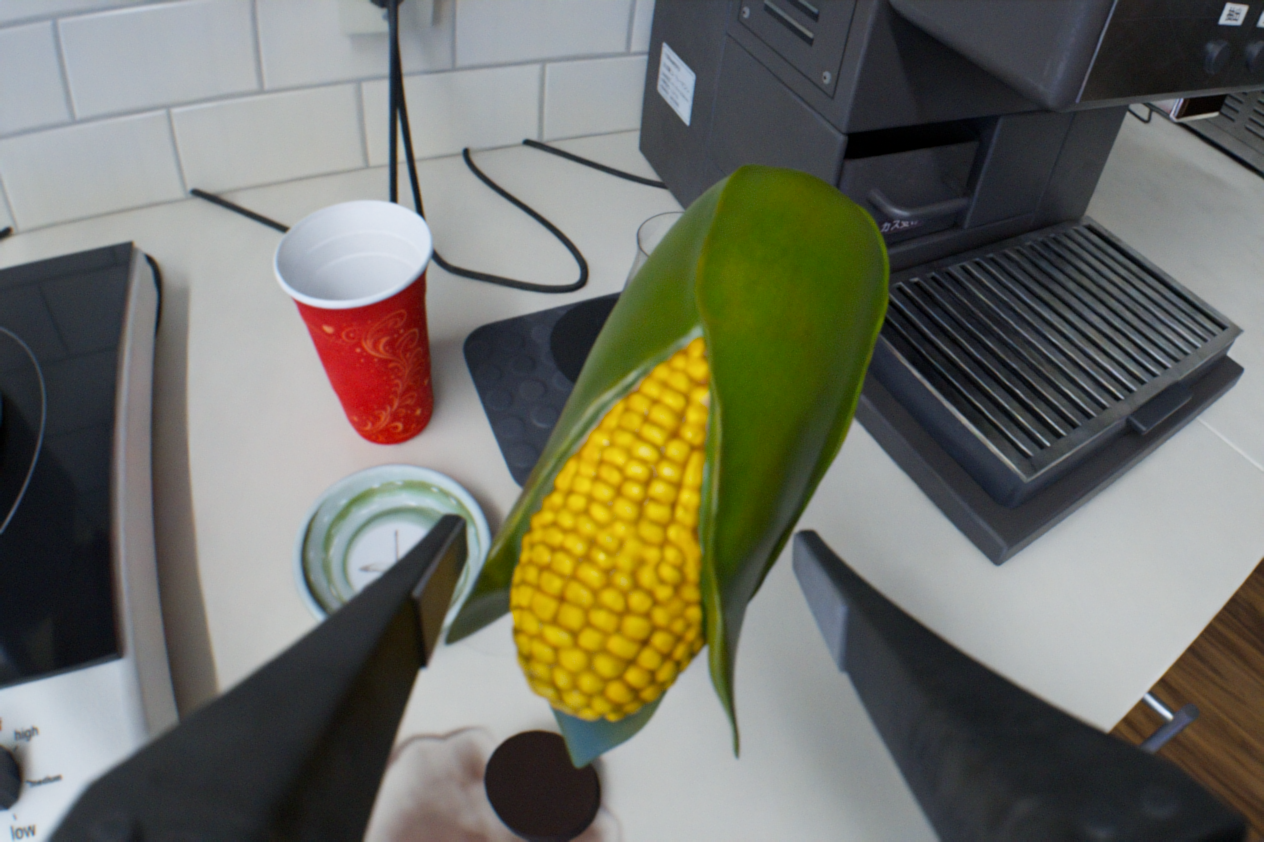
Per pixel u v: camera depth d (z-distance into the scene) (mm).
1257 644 1367
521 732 210
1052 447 386
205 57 317
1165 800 62
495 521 293
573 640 101
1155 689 1223
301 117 392
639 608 107
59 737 76
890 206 427
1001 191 531
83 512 138
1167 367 482
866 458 418
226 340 285
